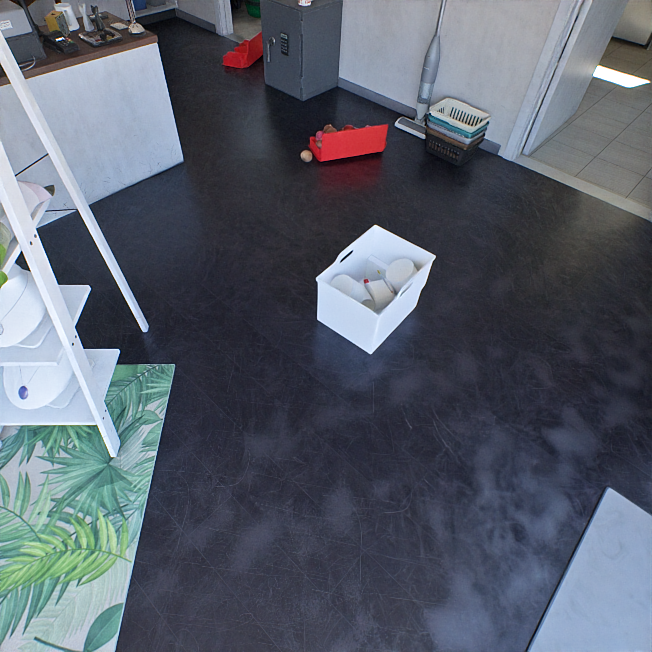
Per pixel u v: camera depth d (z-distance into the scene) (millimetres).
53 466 1588
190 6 4382
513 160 3028
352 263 2060
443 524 1515
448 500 1566
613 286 2285
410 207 2651
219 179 2763
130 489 1547
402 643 1300
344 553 1446
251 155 2952
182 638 1288
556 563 1451
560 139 3243
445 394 1840
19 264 2229
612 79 3973
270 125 3217
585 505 1573
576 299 2216
